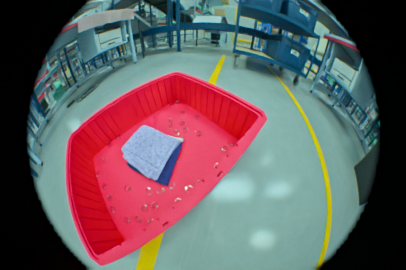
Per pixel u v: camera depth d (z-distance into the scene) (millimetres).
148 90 390
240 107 310
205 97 397
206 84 363
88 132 258
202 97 409
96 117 266
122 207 224
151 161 288
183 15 2157
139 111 414
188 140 391
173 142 328
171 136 377
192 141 389
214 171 180
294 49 613
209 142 388
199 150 367
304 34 490
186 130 419
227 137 405
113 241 117
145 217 220
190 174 314
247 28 1021
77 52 846
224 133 416
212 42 2819
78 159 198
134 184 277
